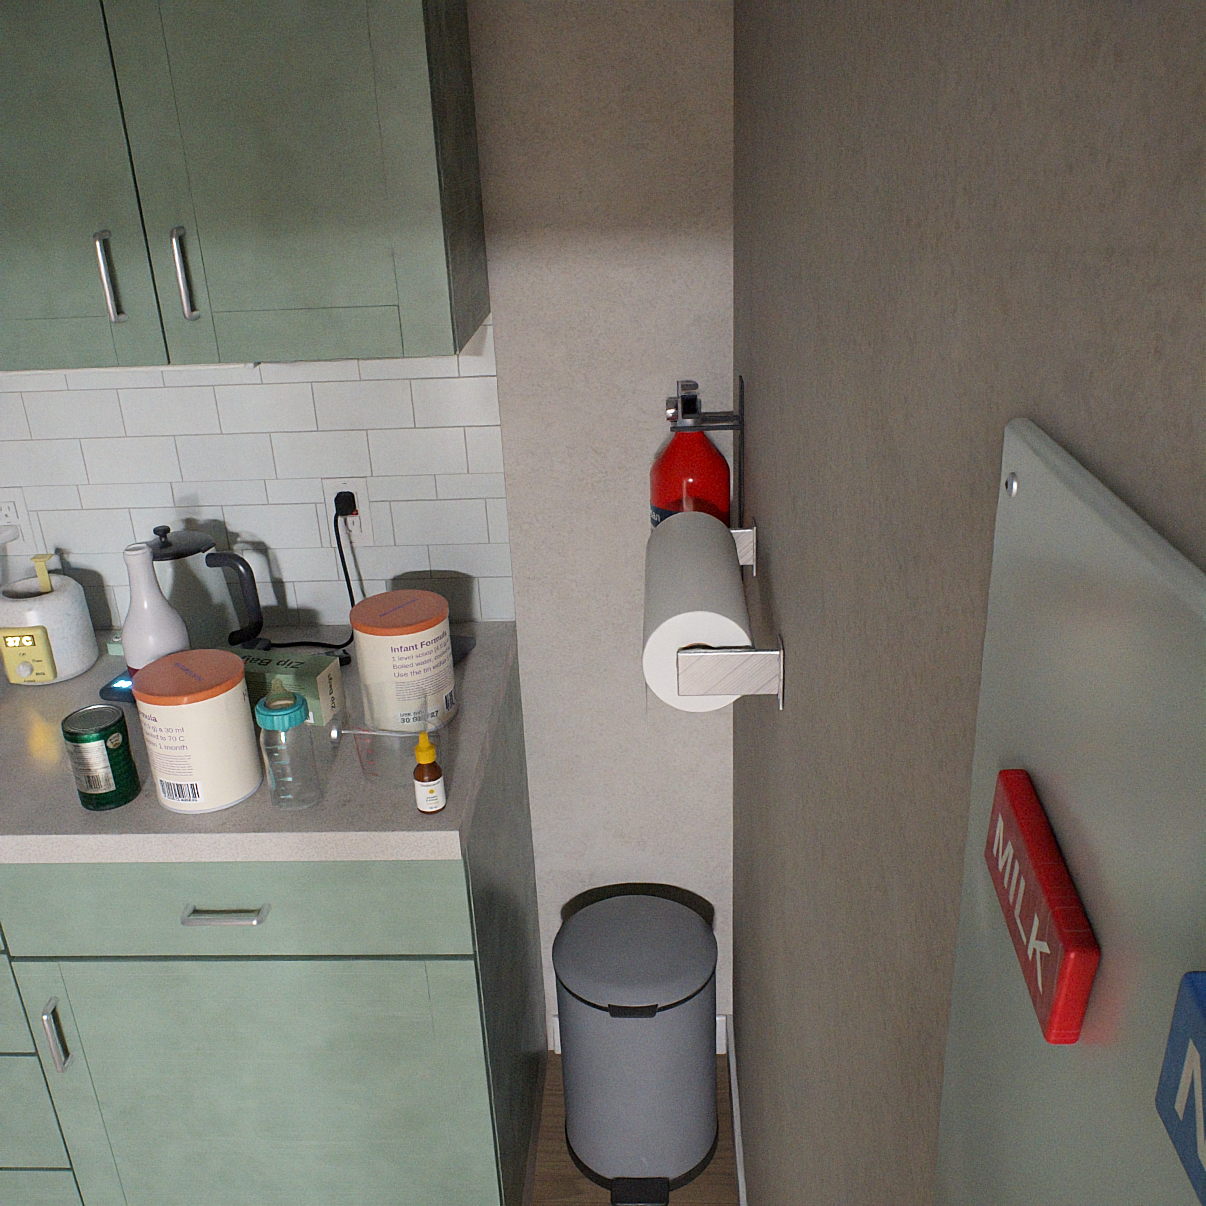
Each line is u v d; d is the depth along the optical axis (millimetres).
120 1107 1601
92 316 1429
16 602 1720
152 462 1836
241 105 1327
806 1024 931
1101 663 253
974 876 365
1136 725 235
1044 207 309
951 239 410
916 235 466
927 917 473
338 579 1901
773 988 1247
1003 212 347
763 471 1231
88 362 1451
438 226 1367
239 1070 1564
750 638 1089
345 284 1401
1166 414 237
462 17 1527
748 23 1303
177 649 1500
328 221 1373
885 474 543
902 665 513
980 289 374
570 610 1908
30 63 1320
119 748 1429
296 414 1795
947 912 438
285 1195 1654
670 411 1532
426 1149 1606
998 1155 345
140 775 1516
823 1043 824
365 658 1551
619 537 1854
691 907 2130
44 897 1465
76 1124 1615
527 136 1626
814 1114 889
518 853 1895
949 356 416
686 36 1568
